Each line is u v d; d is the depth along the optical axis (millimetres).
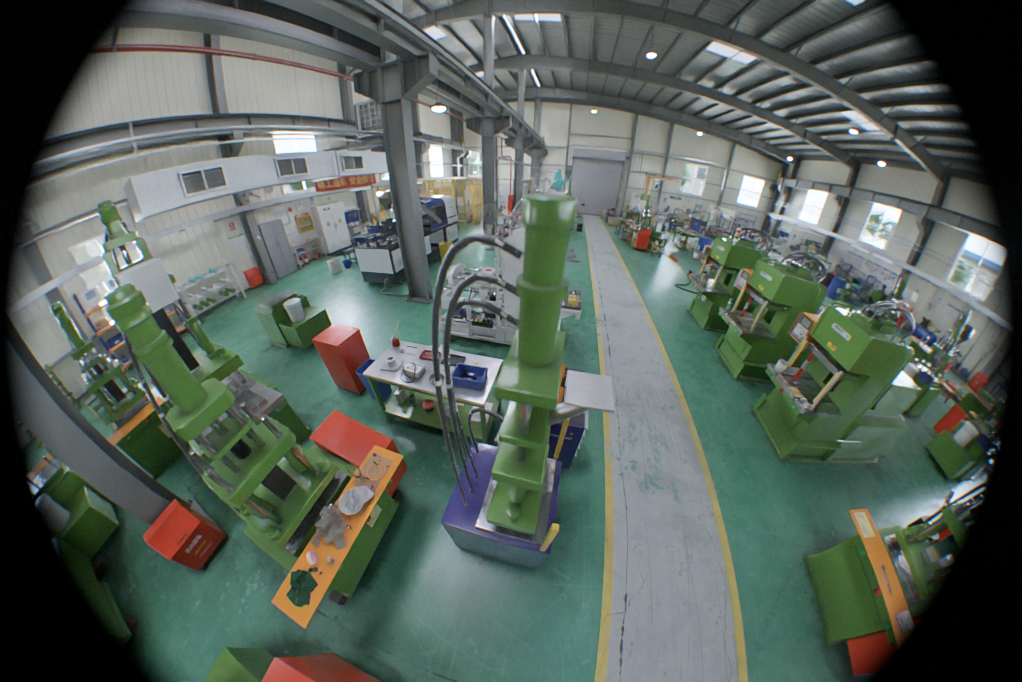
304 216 7476
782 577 1224
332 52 2260
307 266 7722
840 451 1900
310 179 3807
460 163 17978
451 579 1545
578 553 1711
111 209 718
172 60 2218
